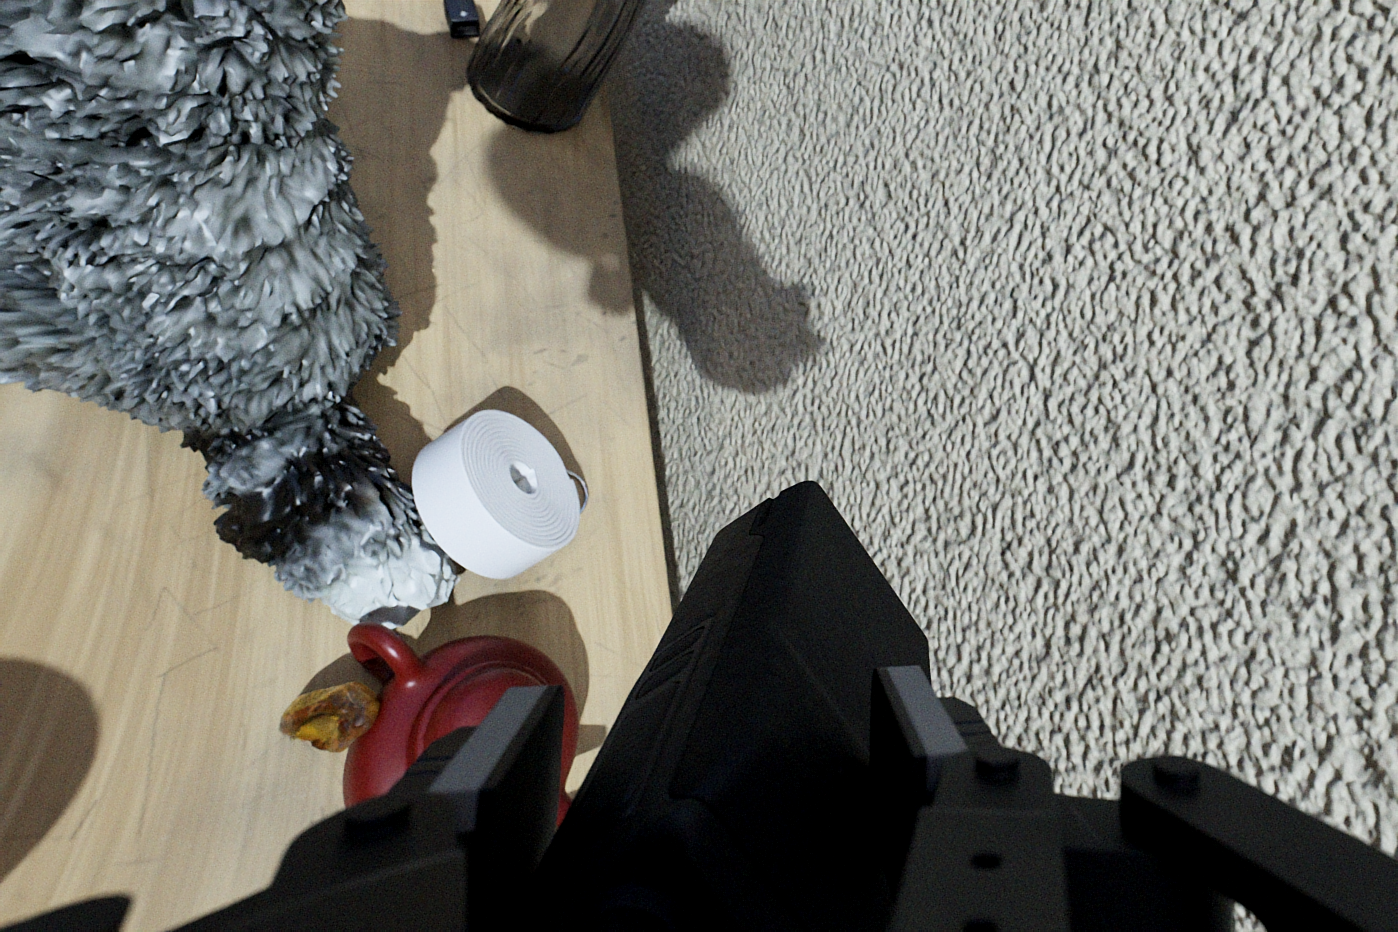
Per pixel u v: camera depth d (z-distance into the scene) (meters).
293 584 0.433
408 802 0.087
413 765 0.110
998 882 0.067
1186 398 0.345
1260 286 0.326
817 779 0.122
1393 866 0.080
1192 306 0.346
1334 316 0.306
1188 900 0.091
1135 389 0.362
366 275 0.448
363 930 0.063
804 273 0.551
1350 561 0.294
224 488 0.417
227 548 0.431
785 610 0.154
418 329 0.532
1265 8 0.335
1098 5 0.396
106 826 0.382
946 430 0.443
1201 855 0.086
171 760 0.395
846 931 0.113
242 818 0.398
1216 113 0.347
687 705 0.131
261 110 0.384
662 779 0.113
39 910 0.371
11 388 0.421
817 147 0.553
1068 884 0.092
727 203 0.631
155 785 0.390
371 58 0.593
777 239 0.578
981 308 0.433
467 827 0.094
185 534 0.426
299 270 0.412
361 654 0.424
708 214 0.651
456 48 0.637
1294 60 0.325
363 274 0.446
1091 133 0.392
